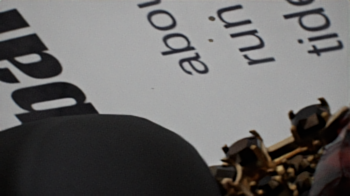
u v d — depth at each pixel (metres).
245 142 0.075
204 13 0.119
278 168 0.074
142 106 0.138
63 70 0.139
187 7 0.119
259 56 0.121
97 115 0.050
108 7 0.125
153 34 0.125
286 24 0.115
